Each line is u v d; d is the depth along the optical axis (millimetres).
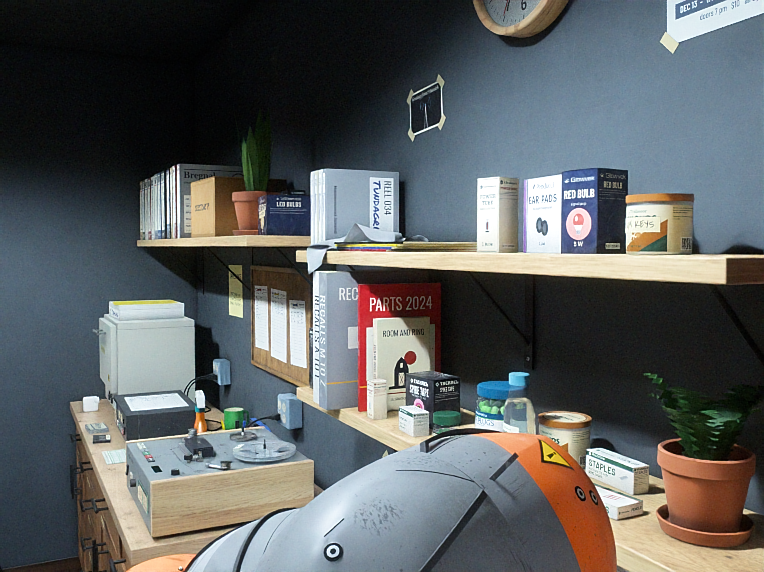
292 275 2547
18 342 3527
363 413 1575
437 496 347
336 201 1743
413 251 1447
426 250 1458
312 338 1832
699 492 877
